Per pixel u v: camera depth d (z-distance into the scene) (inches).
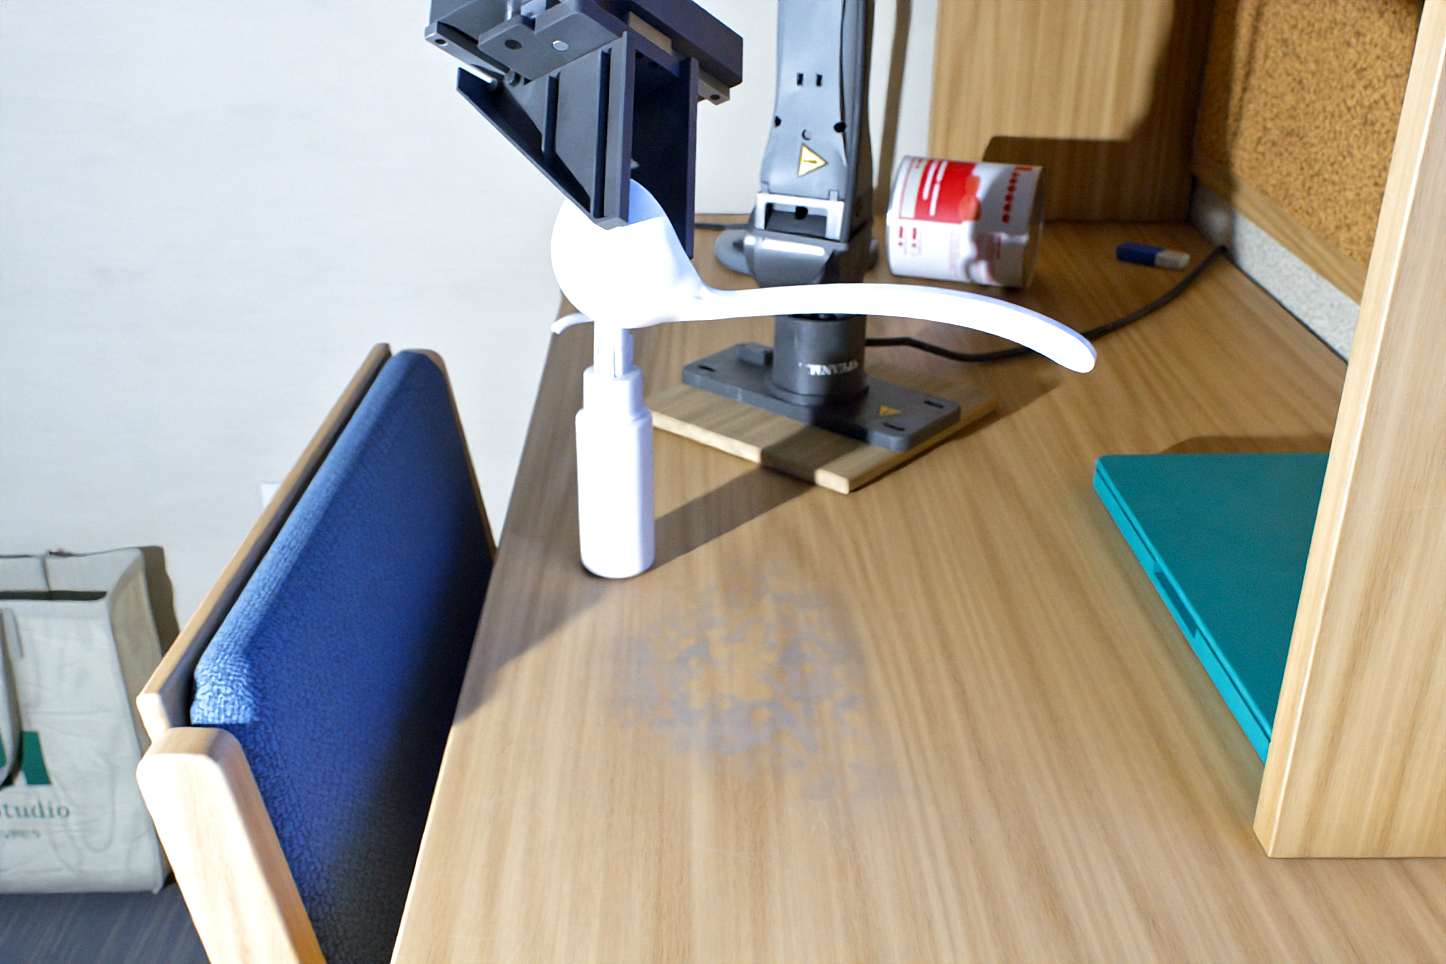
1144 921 21.60
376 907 27.02
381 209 57.16
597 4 20.18
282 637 25.02
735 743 25.50
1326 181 42.98
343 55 54.60
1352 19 41.33
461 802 23.96
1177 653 28.30
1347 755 22.02
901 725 26.03
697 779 24.57
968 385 40.90
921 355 43.03
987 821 23.64
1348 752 22.00
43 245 57.49
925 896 22.03
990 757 25.20
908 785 24.47
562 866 22.57
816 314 37.38
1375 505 20.19
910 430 35.89
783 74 33.98
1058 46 53.55
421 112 55.57
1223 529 31.44
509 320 59.26
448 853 22.82
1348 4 41.58
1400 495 20.13
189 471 61.85
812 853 22.89
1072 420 38.69
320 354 59.71
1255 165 48.36
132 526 62.92
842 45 33.31
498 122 20.88
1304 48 44.54
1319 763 22.08
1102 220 56.44
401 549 31.09
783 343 37.26
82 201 56.77
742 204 57.39
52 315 58.74
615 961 20.76
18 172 56.24
